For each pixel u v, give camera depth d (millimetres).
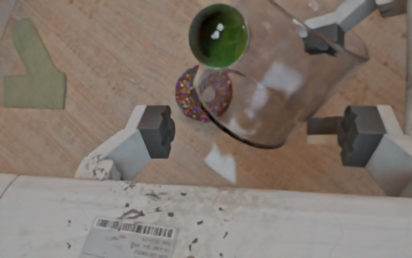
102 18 488
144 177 537
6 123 598
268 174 474
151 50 478
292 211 57
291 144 453
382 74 393
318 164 449
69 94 540
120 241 61
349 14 109
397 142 73
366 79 401
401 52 378
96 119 536
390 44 380
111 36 491
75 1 493
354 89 409
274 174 472
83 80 525
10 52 555
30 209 73
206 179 505
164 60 477
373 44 386
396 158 75
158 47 474
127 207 67
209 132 485
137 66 491
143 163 110
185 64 469
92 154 93
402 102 393
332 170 445
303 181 461
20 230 69
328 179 450
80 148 560
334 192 451
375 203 55
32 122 578
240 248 55
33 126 580
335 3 387
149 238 60
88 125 544
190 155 503
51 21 515
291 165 461
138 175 539
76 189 74
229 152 484
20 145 600
